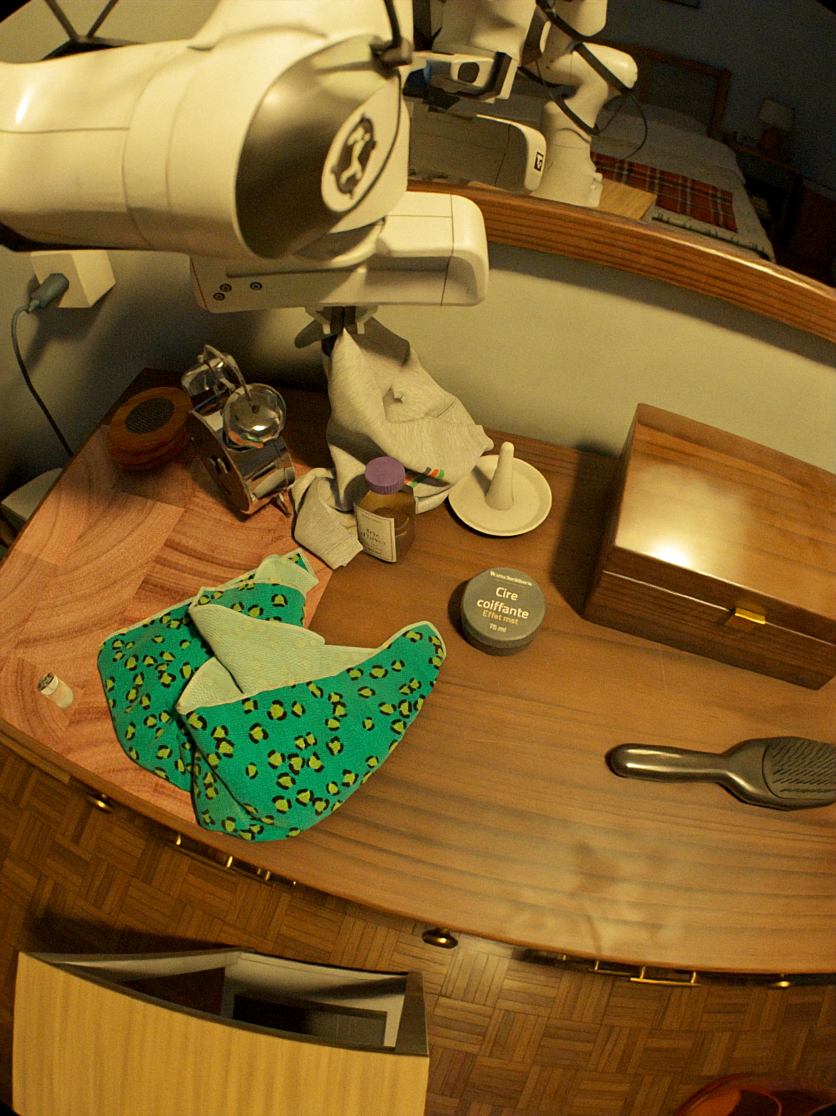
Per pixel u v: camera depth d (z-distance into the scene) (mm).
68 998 351
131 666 463
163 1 312
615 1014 970
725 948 353
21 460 1086
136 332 693
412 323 584
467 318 560
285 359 673
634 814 421
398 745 455
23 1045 310
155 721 432
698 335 489
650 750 433
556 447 628
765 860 390
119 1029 342
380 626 511
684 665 490
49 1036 323
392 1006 887
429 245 324
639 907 379
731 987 974
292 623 481
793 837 398
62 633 498
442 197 335
